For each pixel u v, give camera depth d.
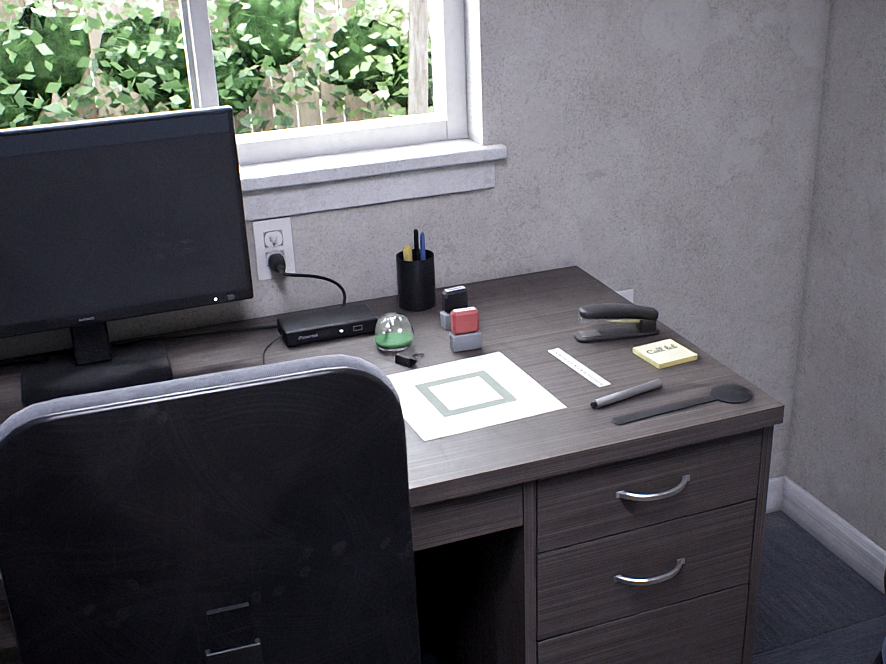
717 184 2.270
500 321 1.955
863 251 2.240
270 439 1.106
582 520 1.579
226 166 1.735
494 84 2.018
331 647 1.213
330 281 1.996
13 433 1.031
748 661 1.817
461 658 1.982
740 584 1.748
